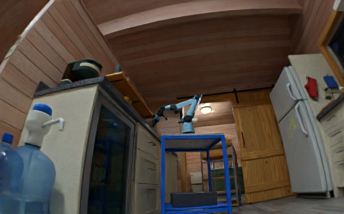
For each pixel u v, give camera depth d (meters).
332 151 1.145
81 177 0.601
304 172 1.457
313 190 1.232
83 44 1.556
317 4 1.540
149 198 1.269
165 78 3.269
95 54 1.774
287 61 2.753
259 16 2.422
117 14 2.684
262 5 2.079
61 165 0.635
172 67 3.132
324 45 1.700
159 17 2.401
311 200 1.229
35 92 0.947
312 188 1.256
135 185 1.048
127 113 1.150
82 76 1.164
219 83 3.195
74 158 0.639
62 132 0.726
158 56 3.045
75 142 0.679
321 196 1.145
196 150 1.595
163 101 3.352
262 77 3.007
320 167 1.188
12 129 0.746
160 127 3.085
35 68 0.966
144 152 1.337
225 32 2.668
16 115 0.789
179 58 3.023
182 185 2.467
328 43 1.618
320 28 1.640
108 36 2.579
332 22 1.361
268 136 2.480
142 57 3.087
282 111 2.048
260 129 2.574
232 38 2.706
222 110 4.581
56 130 0.742
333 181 1.049
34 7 2.623
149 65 3.159
